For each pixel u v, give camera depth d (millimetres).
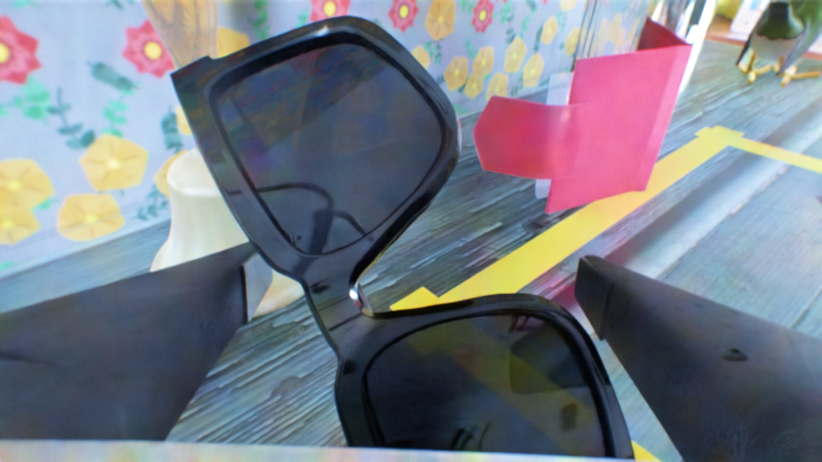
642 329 90
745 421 63
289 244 102
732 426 65
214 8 172
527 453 102
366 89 116
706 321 82
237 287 101
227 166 107
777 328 81
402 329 98
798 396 61
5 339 64
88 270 233
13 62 203
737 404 64
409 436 99
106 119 234
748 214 284
